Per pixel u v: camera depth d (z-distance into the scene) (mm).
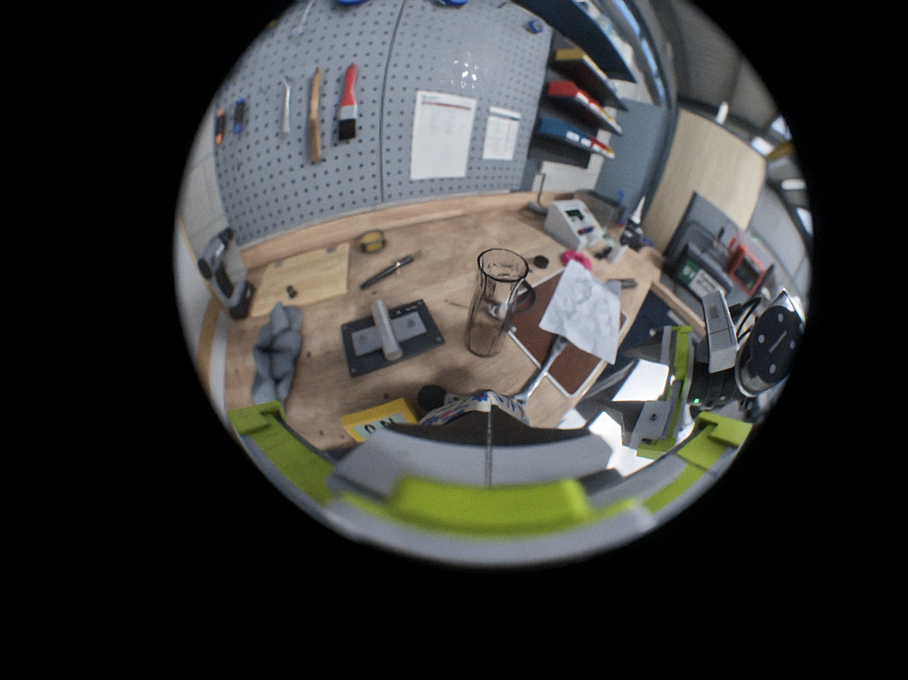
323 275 367
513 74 509
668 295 568
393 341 268
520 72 514
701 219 615
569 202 786
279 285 286
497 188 819
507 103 584
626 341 794
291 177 300
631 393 322
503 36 375
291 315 244
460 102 495
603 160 1261
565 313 436
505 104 583
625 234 602
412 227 649
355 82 274
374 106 357
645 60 667
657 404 85
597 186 1382
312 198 381
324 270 381
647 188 1038
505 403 117
